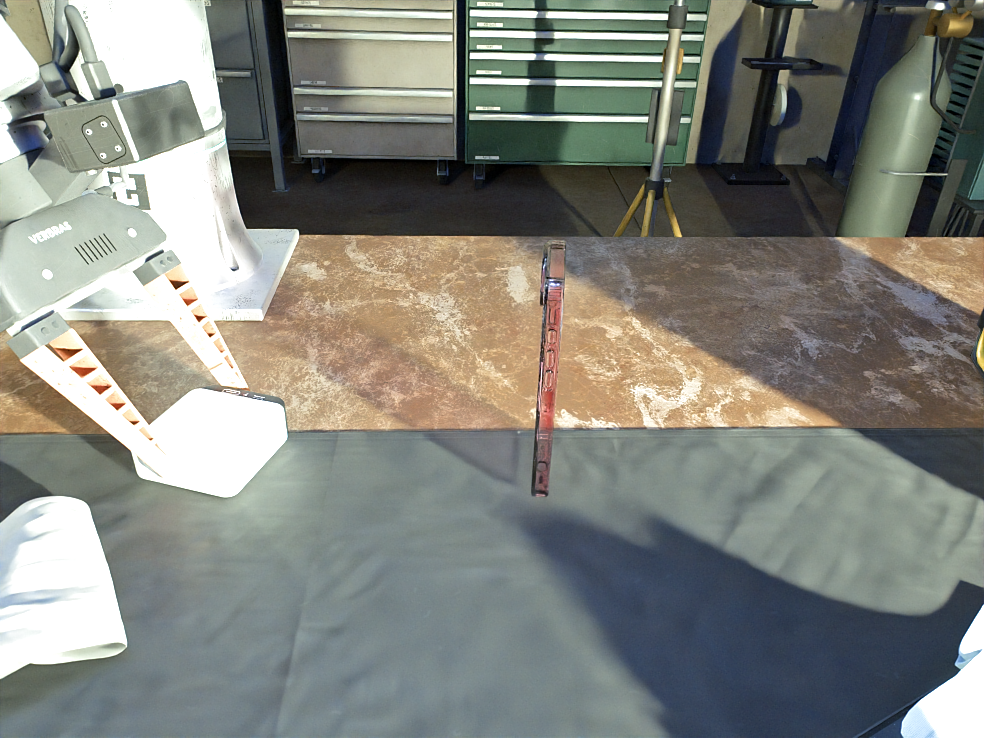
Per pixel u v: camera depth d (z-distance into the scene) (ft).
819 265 2.759
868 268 2.745
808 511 1.629
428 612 1.374
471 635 1.334
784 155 14.102
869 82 12.254
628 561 1.492
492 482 1.684
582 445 1.807
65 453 1.738
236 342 2.191
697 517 1.604
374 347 2.185
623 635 1.341
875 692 1.259
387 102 11.775
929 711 1.062
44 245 1.487
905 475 1.741
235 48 11.154
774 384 2.065
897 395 2.033
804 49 13.179
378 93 11.598
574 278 2.618
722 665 1.294
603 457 1.769
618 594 1.420
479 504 1.622
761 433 1.865
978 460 1.795
